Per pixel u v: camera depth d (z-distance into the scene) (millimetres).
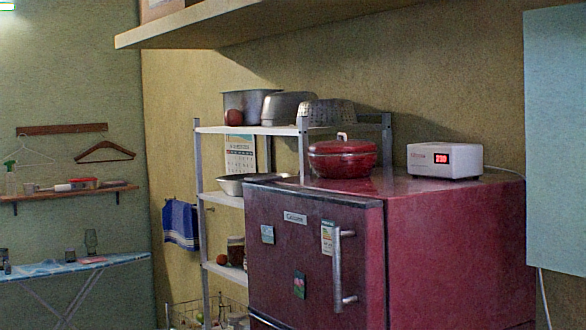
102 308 4641
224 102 2890
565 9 1402
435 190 1608
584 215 1404
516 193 1744
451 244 1626
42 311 4421
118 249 4683
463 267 1653
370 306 1504
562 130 1436
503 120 1979
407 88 2337
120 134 4650
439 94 2203
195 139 2989
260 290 1940
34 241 4374
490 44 1997
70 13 4420
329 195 1621
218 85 3642
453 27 2122
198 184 3006
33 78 4317
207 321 3063
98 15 4521
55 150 4419
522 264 1774
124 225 4698
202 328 3153
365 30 2511
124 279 4717
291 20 2566
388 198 1516
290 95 2579
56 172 4430
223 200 2794
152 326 4845
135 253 4522
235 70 3455
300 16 2461
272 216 1843
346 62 2630
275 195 1820
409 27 2301
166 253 4557
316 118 2569
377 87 2478
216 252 3839
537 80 1483
